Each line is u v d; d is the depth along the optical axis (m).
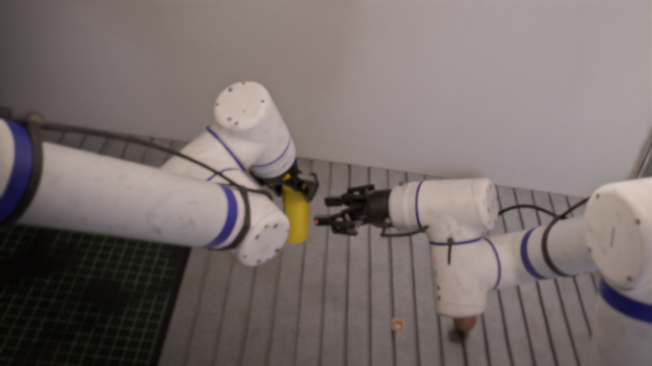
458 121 2.359
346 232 1.610
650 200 1.051
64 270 1.847
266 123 1.411
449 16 2.190
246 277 1.949
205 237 1.220
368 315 1.949
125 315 1.781
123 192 1.070
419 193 1.581
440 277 1.550
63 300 1.779
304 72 2.244
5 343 1.663
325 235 2.146
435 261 1.560
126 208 1.076
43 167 0.950
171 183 1.157
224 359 1.745
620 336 1.094
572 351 1.984
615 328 1.098
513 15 2.202
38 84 2.204
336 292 1.972
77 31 2.136
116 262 1.899
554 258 1.474
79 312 1.762
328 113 2.314
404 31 2.203
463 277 1.537
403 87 2.290
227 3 2.127
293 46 2.202
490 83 2.303
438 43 2.229
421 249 2.165
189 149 1.407
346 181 2.334
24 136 0.951
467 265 1.542
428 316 1.973
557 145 2.425
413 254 2.142
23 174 0.928
